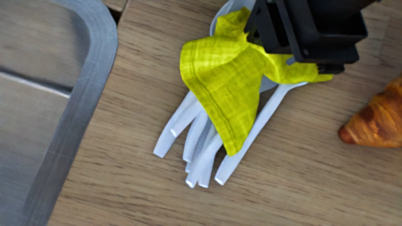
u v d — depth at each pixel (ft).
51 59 3.662
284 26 2.864
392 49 3.286
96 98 3.189
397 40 3.299
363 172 3.124
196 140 3.094
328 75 3.235
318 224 3.057
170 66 3.243
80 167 3.106
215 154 3.133
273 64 3.116
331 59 2.901
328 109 3.200
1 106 3.819
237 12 3.174
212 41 3.109
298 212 3.070
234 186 3.096
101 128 3.156
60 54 3.608
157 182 3.094
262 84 3.189
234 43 3.087
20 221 3.032
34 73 3.803
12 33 3.589
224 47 3.090
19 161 3.738
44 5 3.350
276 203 3.079
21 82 3.857
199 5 3.328
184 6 3.326
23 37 3.588
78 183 3.087
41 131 3.785
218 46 3.096
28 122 3.797
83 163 3.111
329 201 3.085
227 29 3.142
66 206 3.058
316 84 3.232
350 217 3.068
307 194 3.092
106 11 3.306
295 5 2.853
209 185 3.095
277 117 3.185
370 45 3.289
